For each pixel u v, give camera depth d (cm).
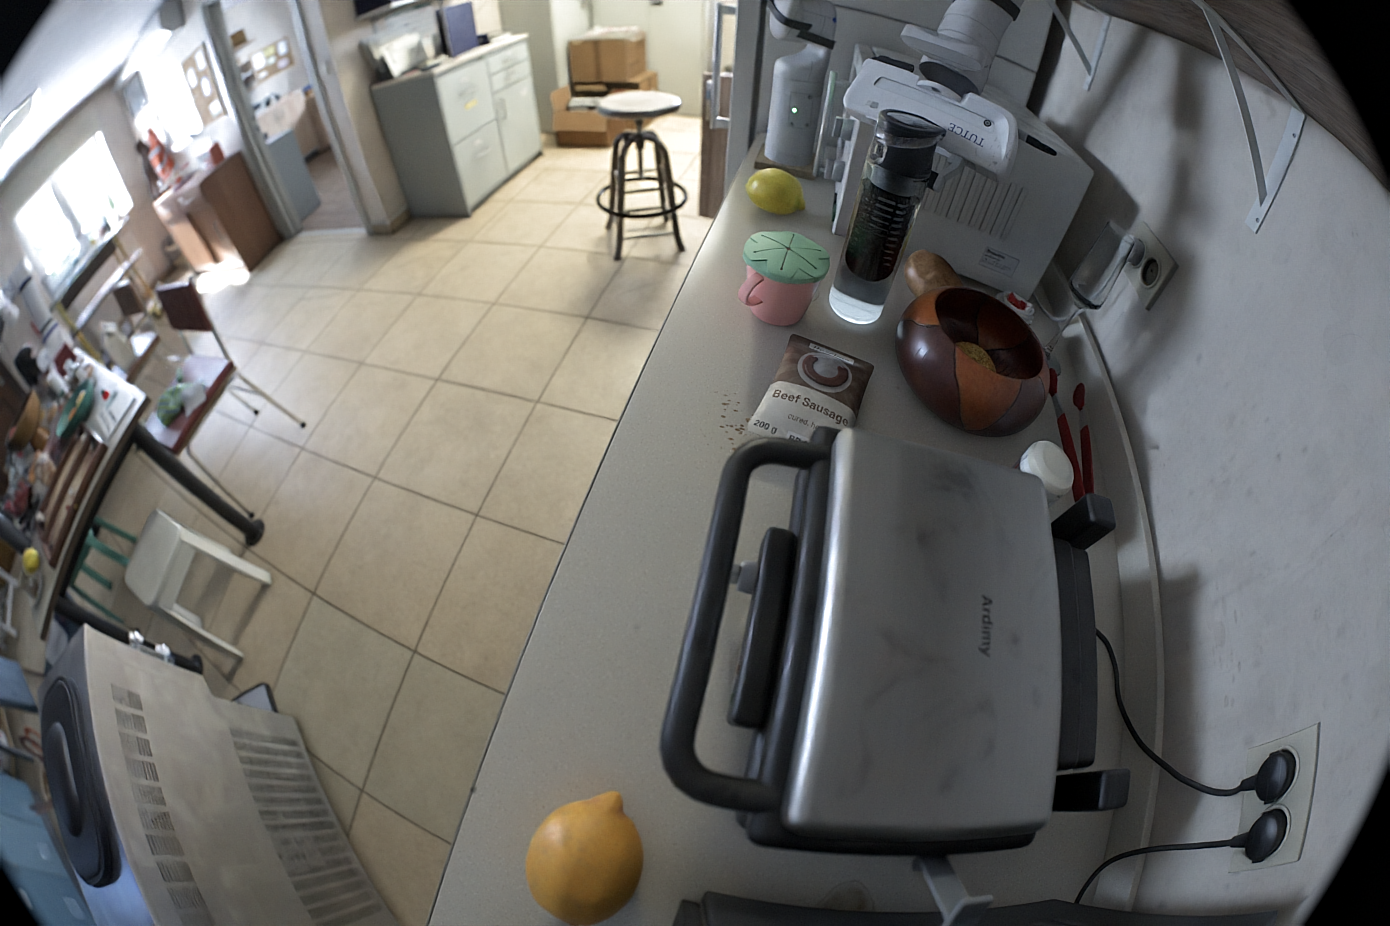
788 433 43.8
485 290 198.9
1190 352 30.4
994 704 22.2
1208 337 27.1
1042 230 48.6
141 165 179.0
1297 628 11.3
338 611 122.9
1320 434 11.2
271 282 223.4
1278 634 13.5
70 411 70.6
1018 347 48.1
